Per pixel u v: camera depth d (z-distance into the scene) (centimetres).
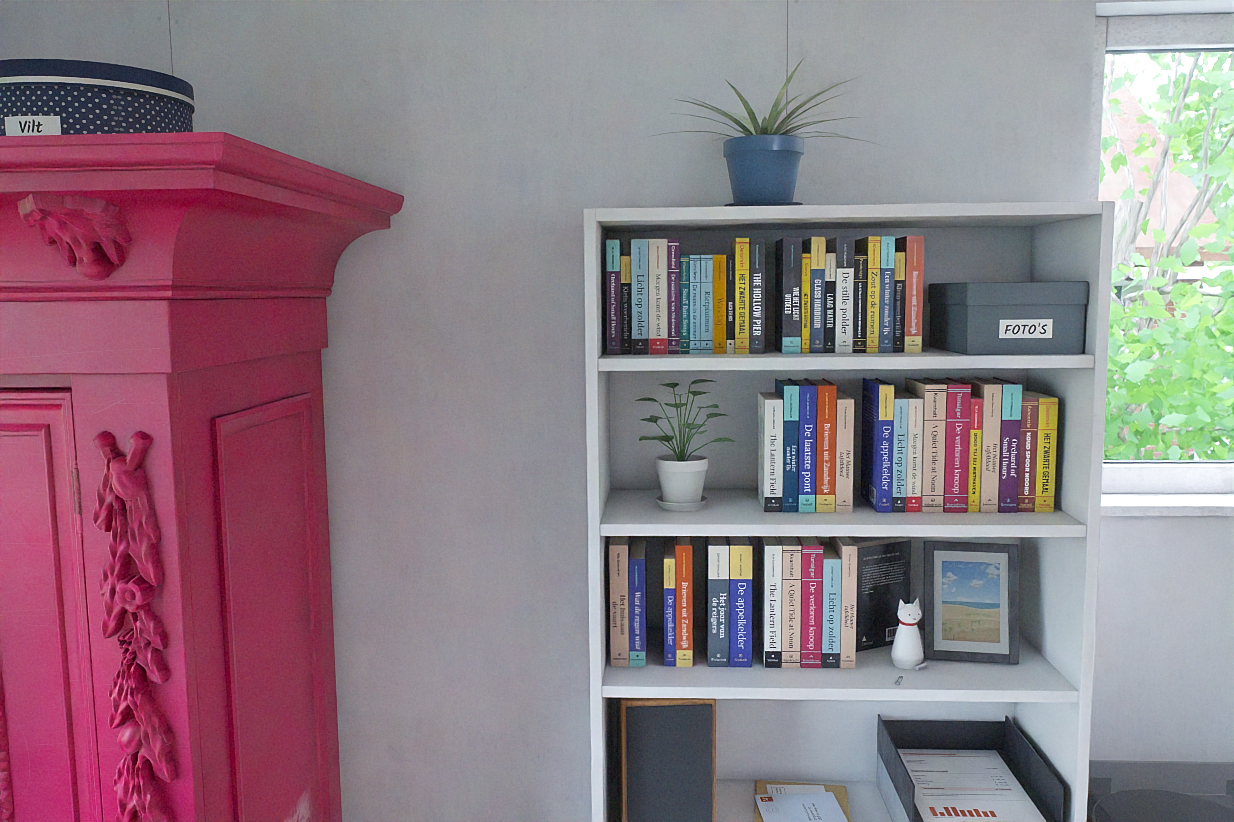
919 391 175.2
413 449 201.4
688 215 160.6
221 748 153.3
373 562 204.6
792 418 173.0
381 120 194.1
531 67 191.4
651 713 176.5
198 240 136.6
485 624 204.8
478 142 193.6
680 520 169.8
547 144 193.0
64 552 143.7
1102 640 198.5
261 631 168.5
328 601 201.4
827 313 172.1
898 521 167.4
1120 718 200.2
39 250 132.3
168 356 135.6
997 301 162.7
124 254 132.0
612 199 193.5
